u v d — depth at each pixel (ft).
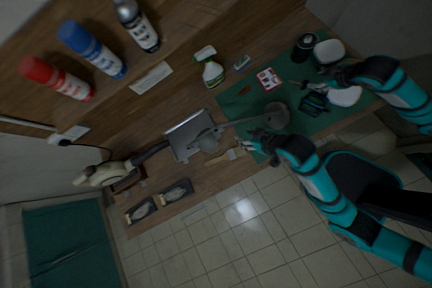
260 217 4.840
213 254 5.031
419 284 3.664
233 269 4.797
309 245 4.374
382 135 4.344
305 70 2.640
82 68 1.973
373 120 4.461
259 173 5.067
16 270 3.612
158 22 1.884
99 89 1.969
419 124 1.675
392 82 1.371
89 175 2.311
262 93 2.777
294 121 2.549
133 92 2.719
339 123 2.378
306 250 4.373
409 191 2.741
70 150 3.408
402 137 4.134
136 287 5.552
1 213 3.963
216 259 4.980
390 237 1.323
